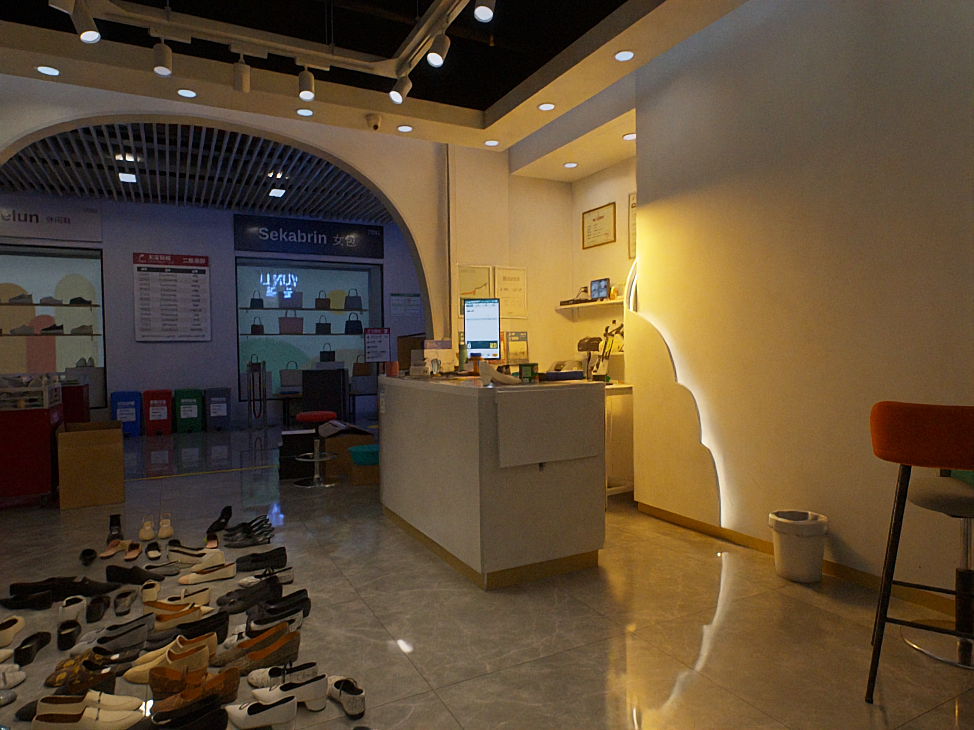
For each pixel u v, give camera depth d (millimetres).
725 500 3328
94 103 3900
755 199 3109
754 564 2953
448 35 4693
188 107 4150
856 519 2690
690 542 3297
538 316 5485
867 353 2629
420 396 3251
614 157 4893
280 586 2594
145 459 6122
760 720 1727
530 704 1820
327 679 1819
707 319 3407
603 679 1951
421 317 9976
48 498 4519
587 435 2860
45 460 4229
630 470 4342
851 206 2674
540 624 2346
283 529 3646
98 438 4274
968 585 2099
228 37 3326
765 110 3044
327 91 4029
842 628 2277
